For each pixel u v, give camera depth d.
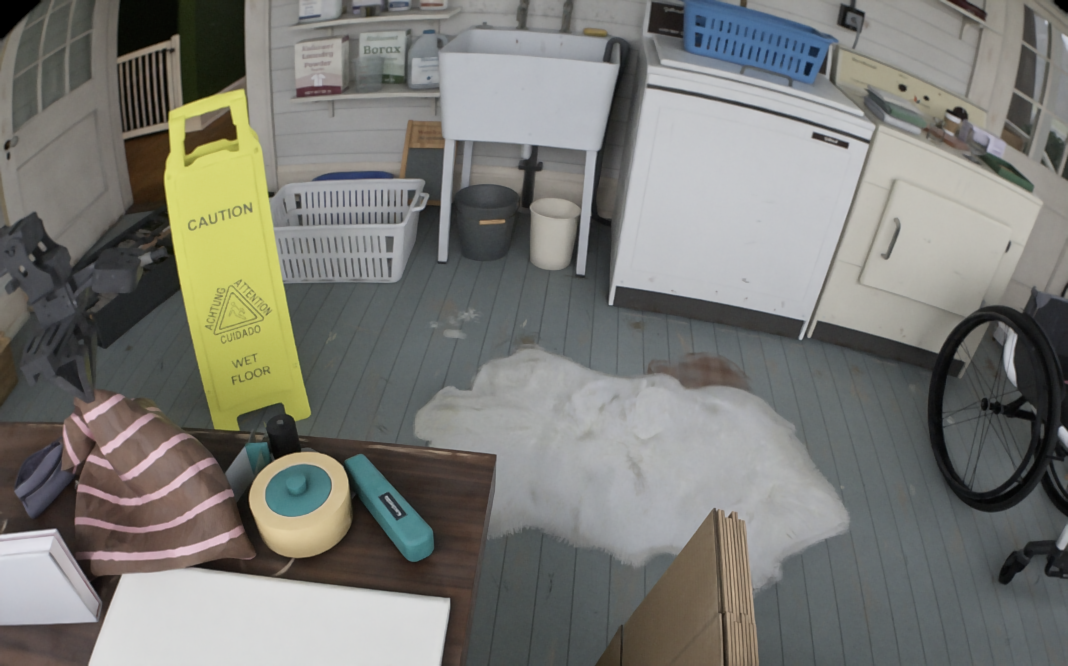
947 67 1.805
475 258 2.424
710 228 1.978
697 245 2.036
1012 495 1.661
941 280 1.953
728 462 1.891
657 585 1.017
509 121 1.908
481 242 2.355
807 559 1.761
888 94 1.633
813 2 1.750
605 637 1.583
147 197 2.814
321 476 0.746
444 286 2.319
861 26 1.750
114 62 1.995
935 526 1.881
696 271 2.117
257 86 2.200
